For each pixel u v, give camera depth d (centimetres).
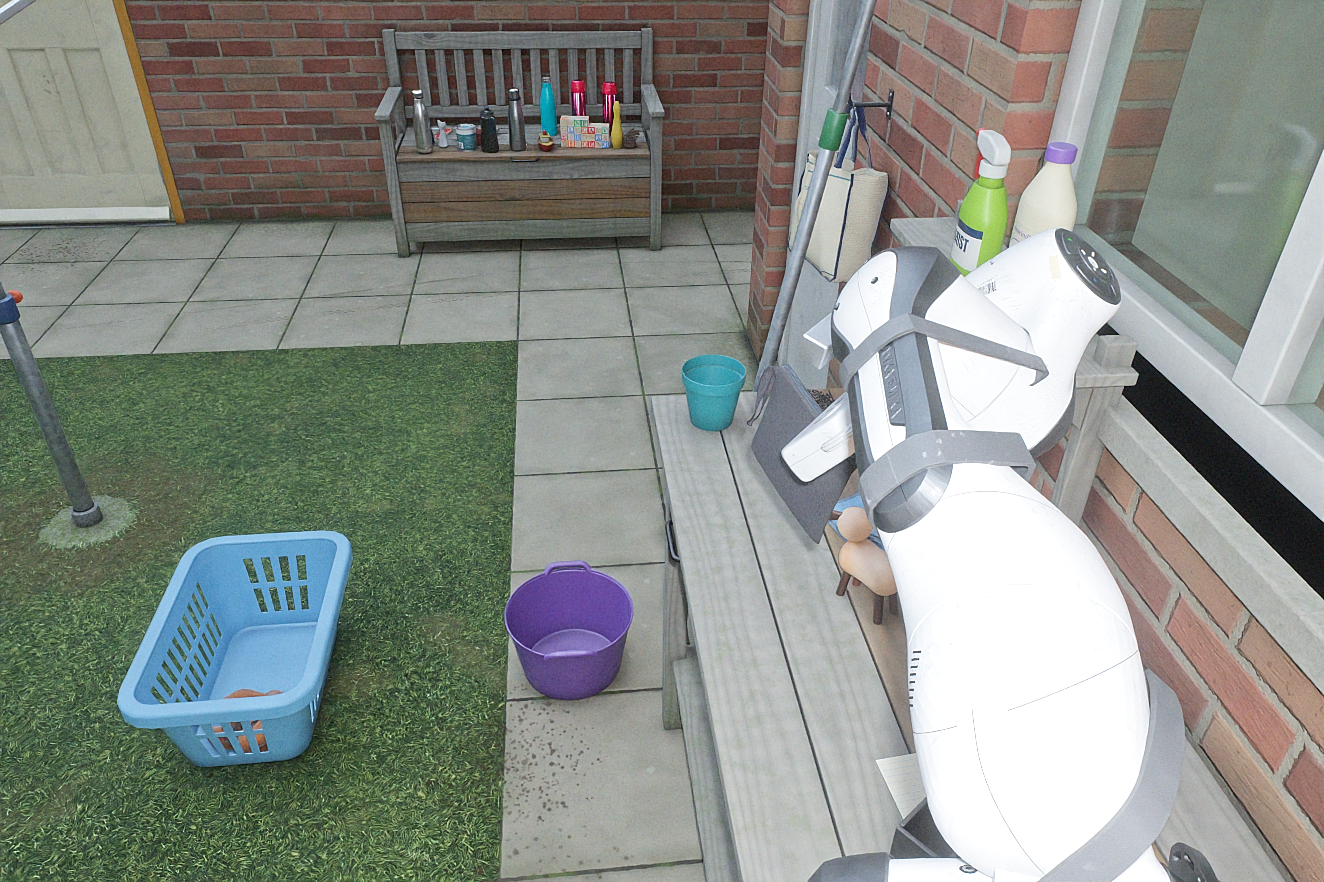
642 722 219.9
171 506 283.1
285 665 232.1
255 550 233.3
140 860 189.9
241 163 454.5
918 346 57.9
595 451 310.5
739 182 487.4
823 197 211.2
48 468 297.8
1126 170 161.8
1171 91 155.1
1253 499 107.2
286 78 436.1
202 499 286.1
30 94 428.8
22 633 239.9
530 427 321.7
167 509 281.9
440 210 427.9
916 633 48.3
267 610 247.9
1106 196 164.0
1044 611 44.0
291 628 242.3
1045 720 39.9
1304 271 104.6
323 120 447.9
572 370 354.1
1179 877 41.4
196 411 326.1
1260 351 111.7
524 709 222.4
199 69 430.0
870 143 220.6
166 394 335.1
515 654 236.6
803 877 97.7
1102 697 41.0
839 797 105.6
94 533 271.8
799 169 314.5
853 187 205.0
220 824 196.7
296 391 338.4
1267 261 209.9
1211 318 145.0
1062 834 38.8
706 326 385.5
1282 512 105.4
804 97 303.1
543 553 268.3
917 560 50.5
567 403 334.8
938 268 63.4
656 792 204.5
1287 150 195.8
